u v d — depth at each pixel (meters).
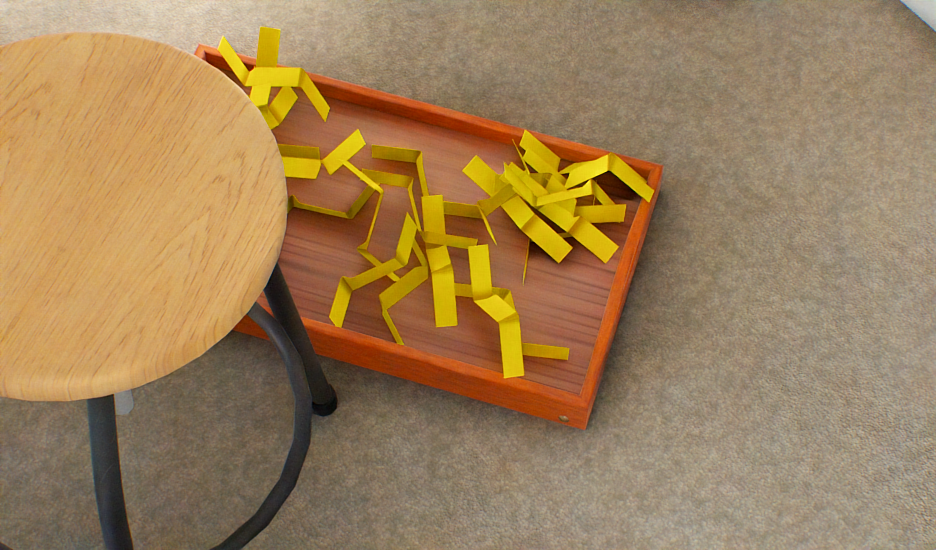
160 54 1.503
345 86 2.101
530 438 1.921
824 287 2.029
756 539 1.868
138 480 1.884
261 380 1.949
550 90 2.164
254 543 1.851
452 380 1.929
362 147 2.083
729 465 1.911
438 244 2.014
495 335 1.957
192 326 1.368
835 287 2.030
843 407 1.951
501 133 2.078
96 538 1.849
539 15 2.224
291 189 2.050
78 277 1.391
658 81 2.175
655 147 2.124
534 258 2.010
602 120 2.143
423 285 1.988
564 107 2.151
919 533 1.876
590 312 1.976
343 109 2.111
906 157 2.126
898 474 1.911
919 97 2.173
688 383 1.961
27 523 1.856
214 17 2.209
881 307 2.018
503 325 1.902
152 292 1.384
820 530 1.875
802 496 1.894
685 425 1.934
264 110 2.043
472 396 1.942
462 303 1.977
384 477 1.893
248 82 2.079
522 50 2.195
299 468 1.680
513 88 2.164
